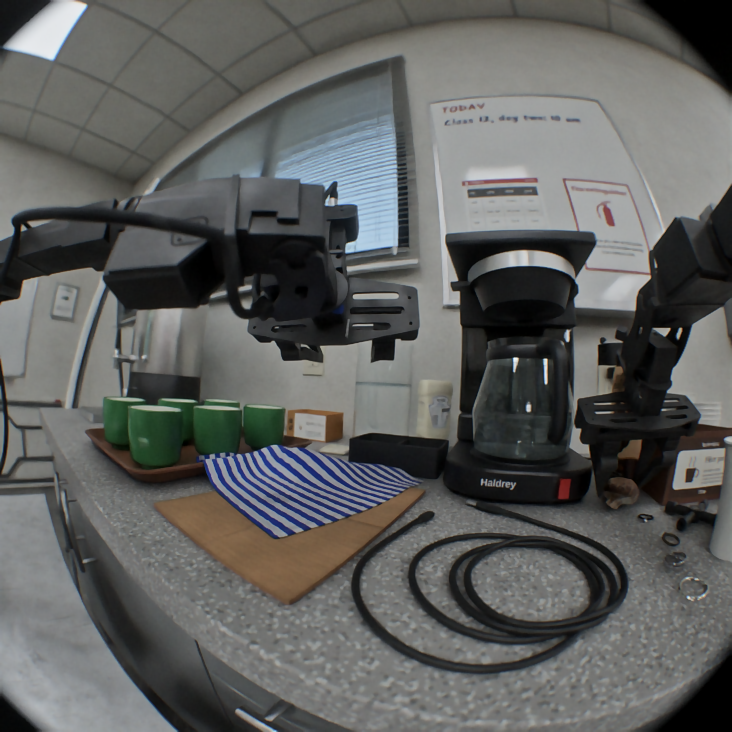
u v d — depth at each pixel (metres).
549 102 0.514
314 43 0.946
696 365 0.357
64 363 1.761
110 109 1.062
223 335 1.038
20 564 0.148
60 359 1.723
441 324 0.685
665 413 0.162
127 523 0.169
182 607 0.111
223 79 1.148
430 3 0.574
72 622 0.126
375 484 0.340
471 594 0.127
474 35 0.622
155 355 0.648
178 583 0.121
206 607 0.108
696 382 0.355
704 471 0.141
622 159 0.424
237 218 0.123
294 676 0.076
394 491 0.316
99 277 2.004
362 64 0.807
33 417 1.442
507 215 0.603
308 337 0.244
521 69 0.550
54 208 0.062
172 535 0.173
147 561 0.132
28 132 0.738
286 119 0.989
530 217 0.575
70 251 0.108
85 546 0.370
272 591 0.129
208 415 0.374
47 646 0.070
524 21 0.479
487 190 0.627
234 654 0.092
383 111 0.761
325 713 0.067
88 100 0.855
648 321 0.145
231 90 1.271
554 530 0.194
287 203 0.131
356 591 0.136
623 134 0.408
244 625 0.101
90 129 1.161
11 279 0.113
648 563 0.099
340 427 0.693
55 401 1.644
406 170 0.714
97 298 0.701
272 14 0.682
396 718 0.054
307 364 0.844
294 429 0.661
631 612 0.066
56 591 0.153
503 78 0.590
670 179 0.346
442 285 0.689
